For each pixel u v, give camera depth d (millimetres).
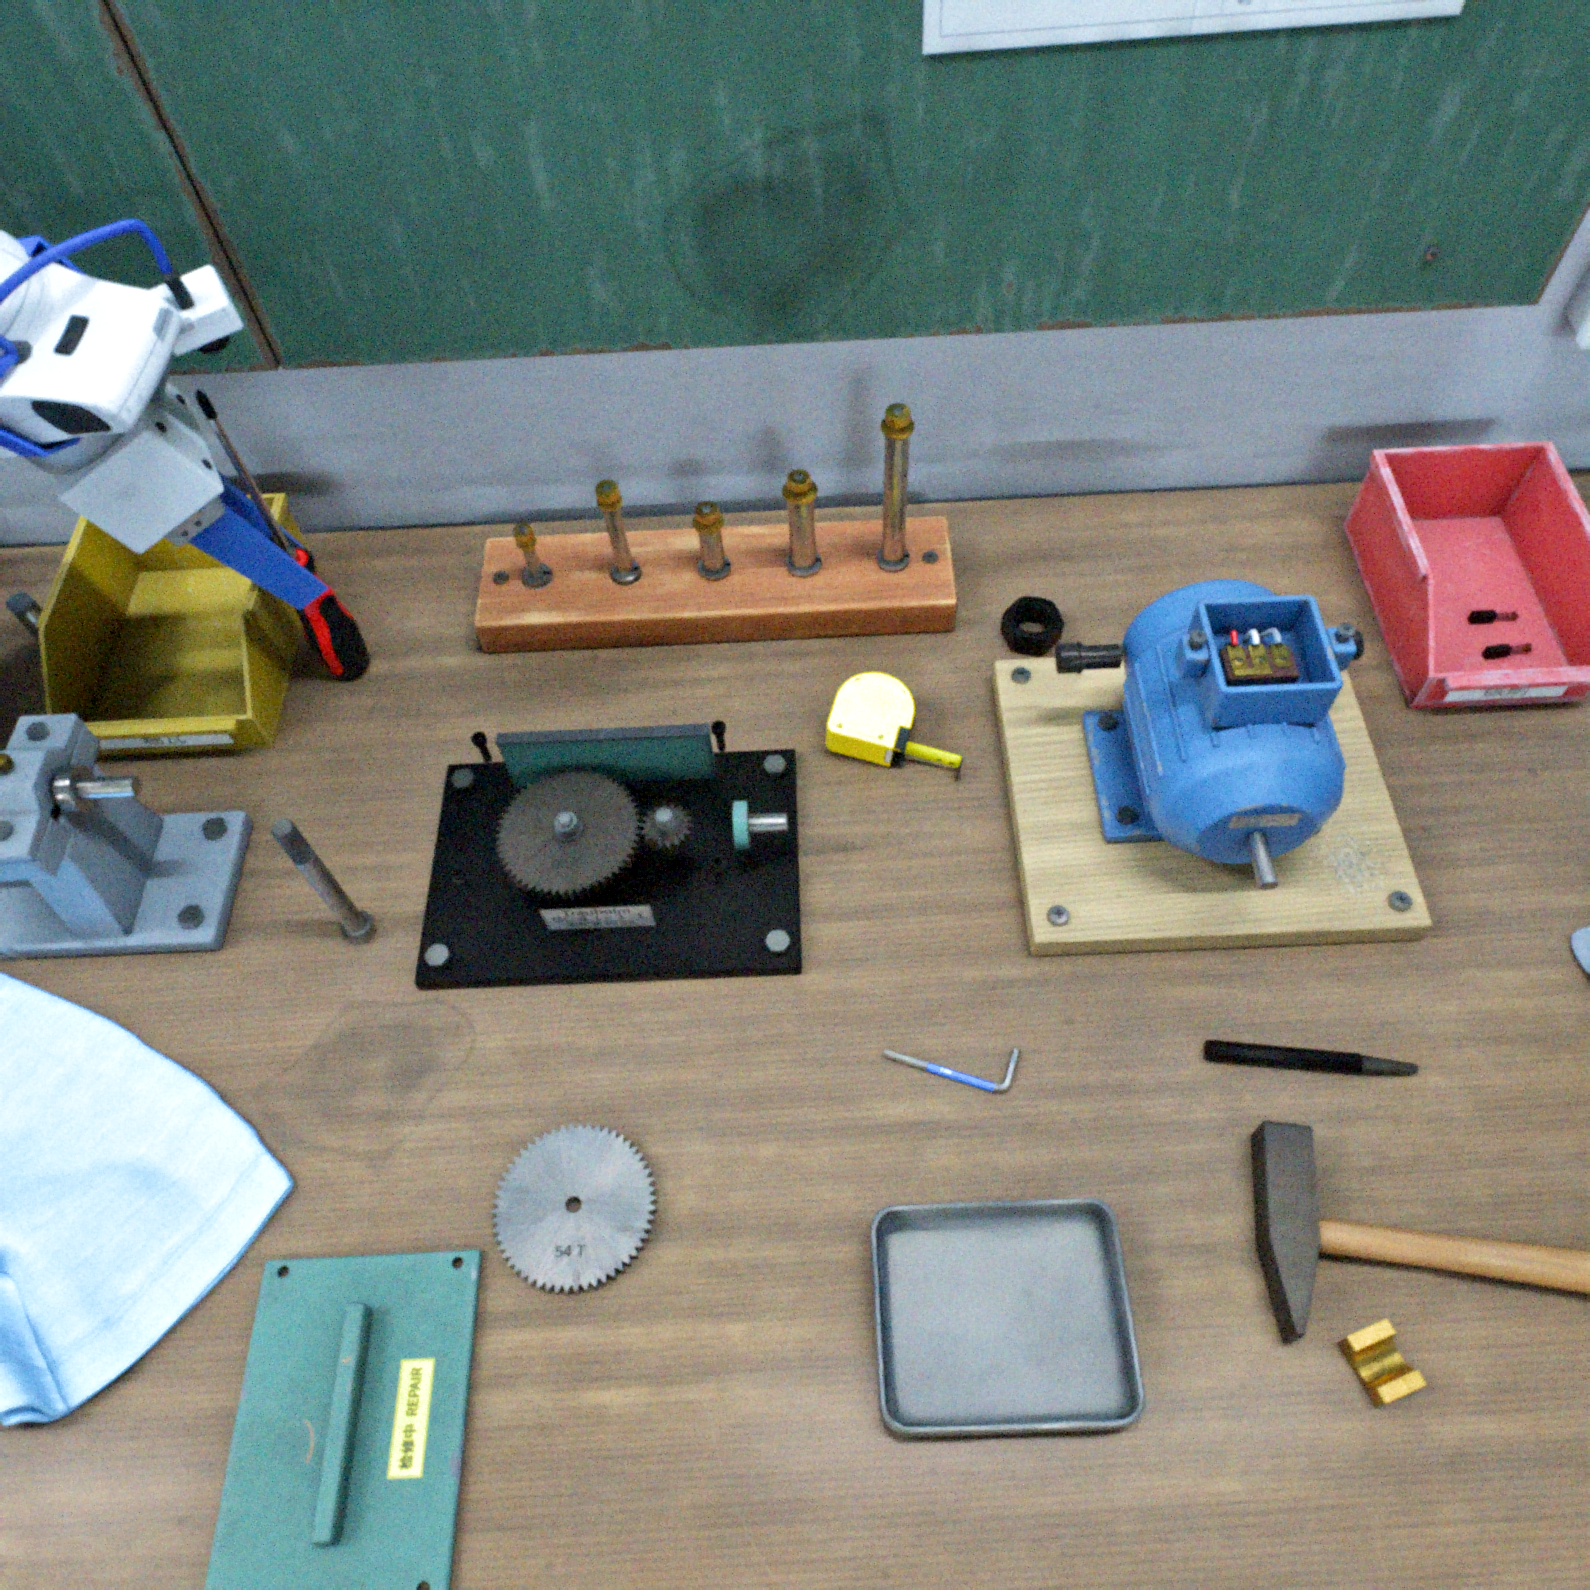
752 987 691
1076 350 790
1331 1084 648
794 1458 565
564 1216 620
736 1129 648
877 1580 538
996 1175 630
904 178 657
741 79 611
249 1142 649
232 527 675
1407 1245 585
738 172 651
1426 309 734
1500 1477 549
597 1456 569
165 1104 662
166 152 634
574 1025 684
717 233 681
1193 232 688
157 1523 561
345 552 887
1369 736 765
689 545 836
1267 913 681
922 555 822
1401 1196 616
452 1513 553
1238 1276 599
